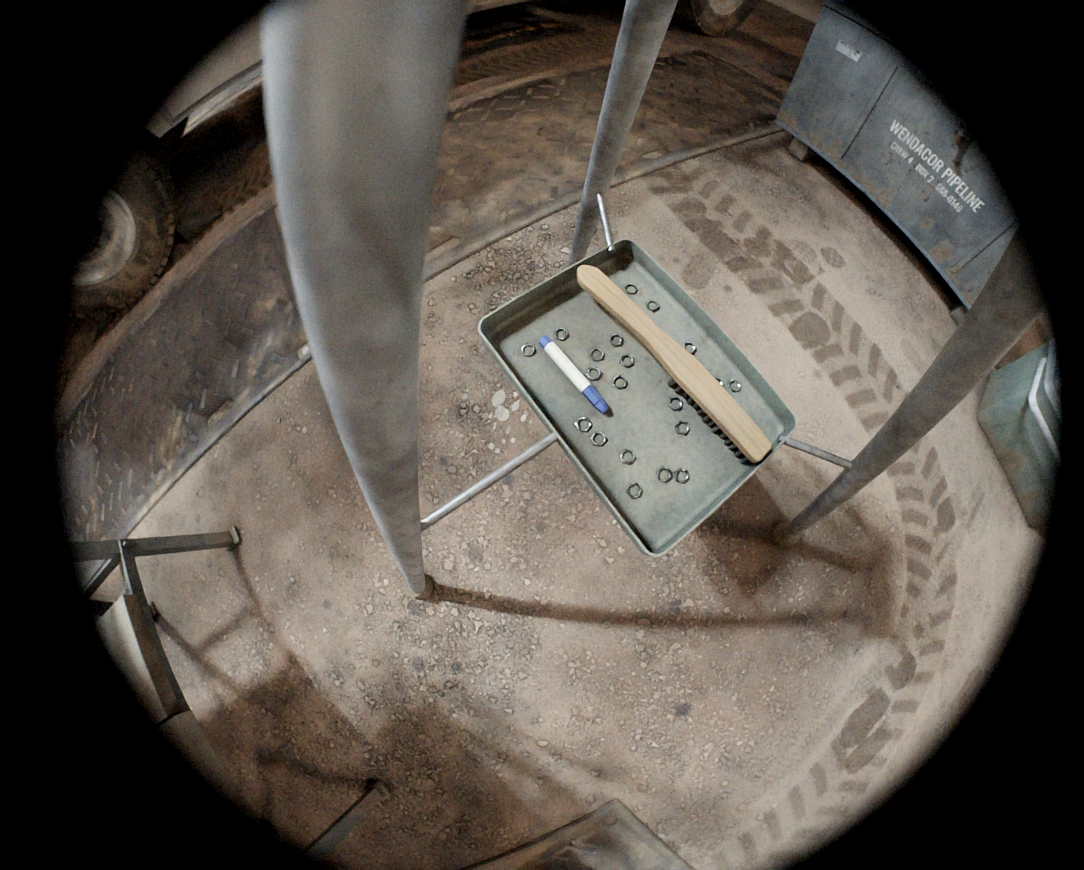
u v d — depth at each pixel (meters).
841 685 0.622
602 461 0.380
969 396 0.845
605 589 0.720
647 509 0.365
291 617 0.685
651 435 0.388
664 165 1.085
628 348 0.417
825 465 0.788
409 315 0.087
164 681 0.350
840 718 0.594
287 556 0.728
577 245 0.658
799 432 0.814
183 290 0.984
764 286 0.941
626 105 0.260
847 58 0.682
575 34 1.531
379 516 0.207
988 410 0.769
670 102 1.241
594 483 0.345
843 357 0.877
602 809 0.556
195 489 0.769
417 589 0.605
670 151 1.115
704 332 0.421
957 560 0.691
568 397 0.400
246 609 0.682
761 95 1.330
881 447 0.259
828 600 0.691
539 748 0.613
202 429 0.817
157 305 0.973
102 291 0.822
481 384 0.853
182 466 0.783
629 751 0.608
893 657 0.629
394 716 0.628
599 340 0.420
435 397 0.843
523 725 0.631
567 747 0.614
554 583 0.725
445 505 0.328
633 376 0.407
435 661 0.673
